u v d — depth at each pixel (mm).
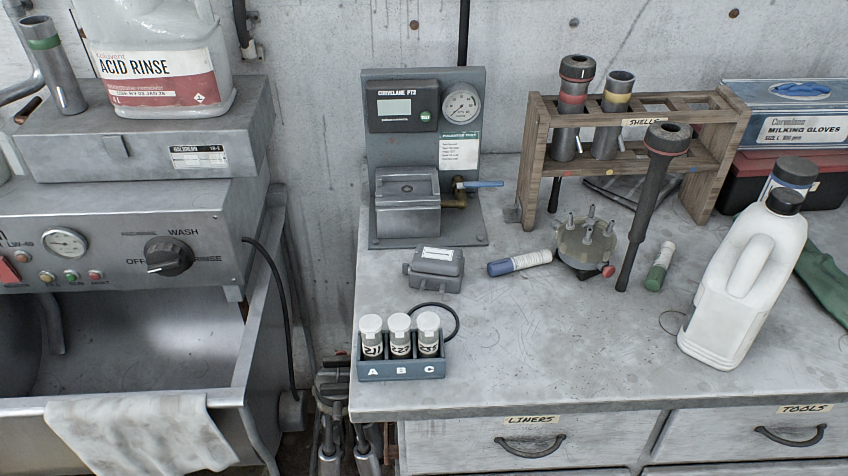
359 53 1135
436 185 1039
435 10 1088
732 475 1026
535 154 970
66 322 1441
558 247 996
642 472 1030
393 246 1041
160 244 942
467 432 895
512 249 1042
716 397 810
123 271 992
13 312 1340
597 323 907
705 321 806
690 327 831
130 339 1448
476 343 877
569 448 941
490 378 828
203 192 958
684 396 807
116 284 1011
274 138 1248
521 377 829
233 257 984
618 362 849
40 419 963
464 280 981
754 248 743
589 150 1045
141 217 920
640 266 1006
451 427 884
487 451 935
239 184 1030
